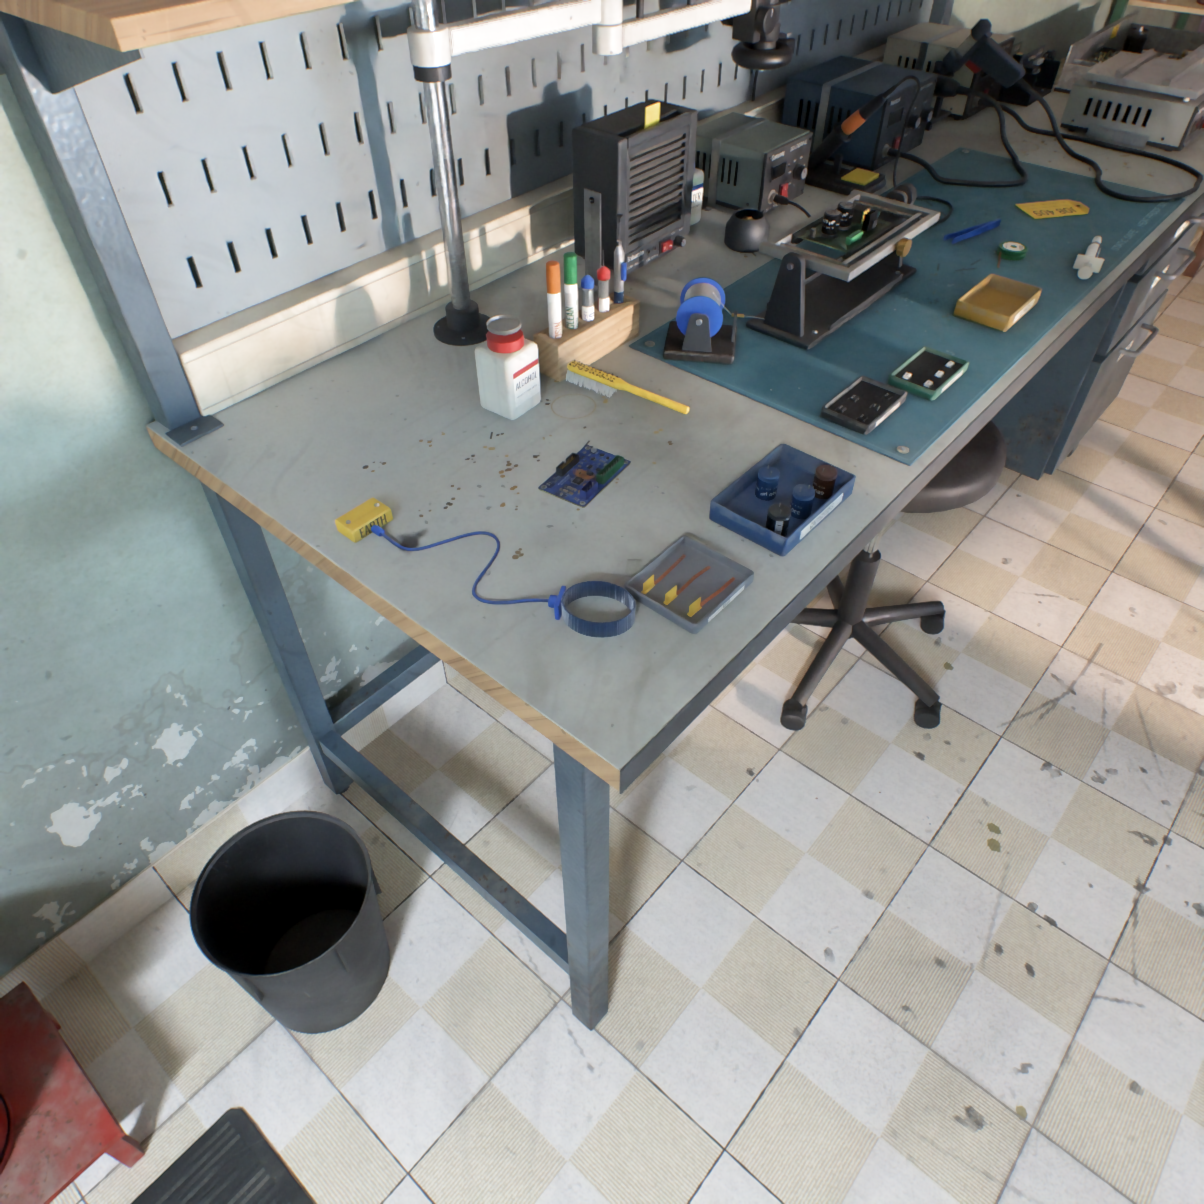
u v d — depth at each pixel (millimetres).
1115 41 2483
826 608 1919
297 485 943
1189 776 1606
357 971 1228
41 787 1171
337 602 1437
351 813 1568
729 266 1313
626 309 1118
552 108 1262
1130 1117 1216
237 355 1027
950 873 1475
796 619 1776
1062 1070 1259
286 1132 1212
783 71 1646
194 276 1004
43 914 1276
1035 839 1519
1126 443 2344
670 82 1425
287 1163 1186
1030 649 1829
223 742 1389
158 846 1388
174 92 879
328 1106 1235
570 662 762
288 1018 1246
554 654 768
